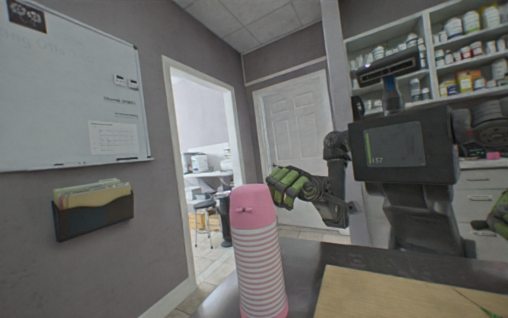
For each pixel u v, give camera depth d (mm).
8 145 848
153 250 1375
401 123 590
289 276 339
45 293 902
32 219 893
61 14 1054
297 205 2716
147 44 1518
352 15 2009
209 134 3275
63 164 965
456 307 237
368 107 1758
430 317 228
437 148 532
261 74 2724
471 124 488
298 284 317
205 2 1853
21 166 869
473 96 1476
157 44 1600
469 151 1490
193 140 3474
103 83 1205
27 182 892
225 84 2388
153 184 1431
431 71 1509
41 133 942
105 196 1080
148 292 1312
